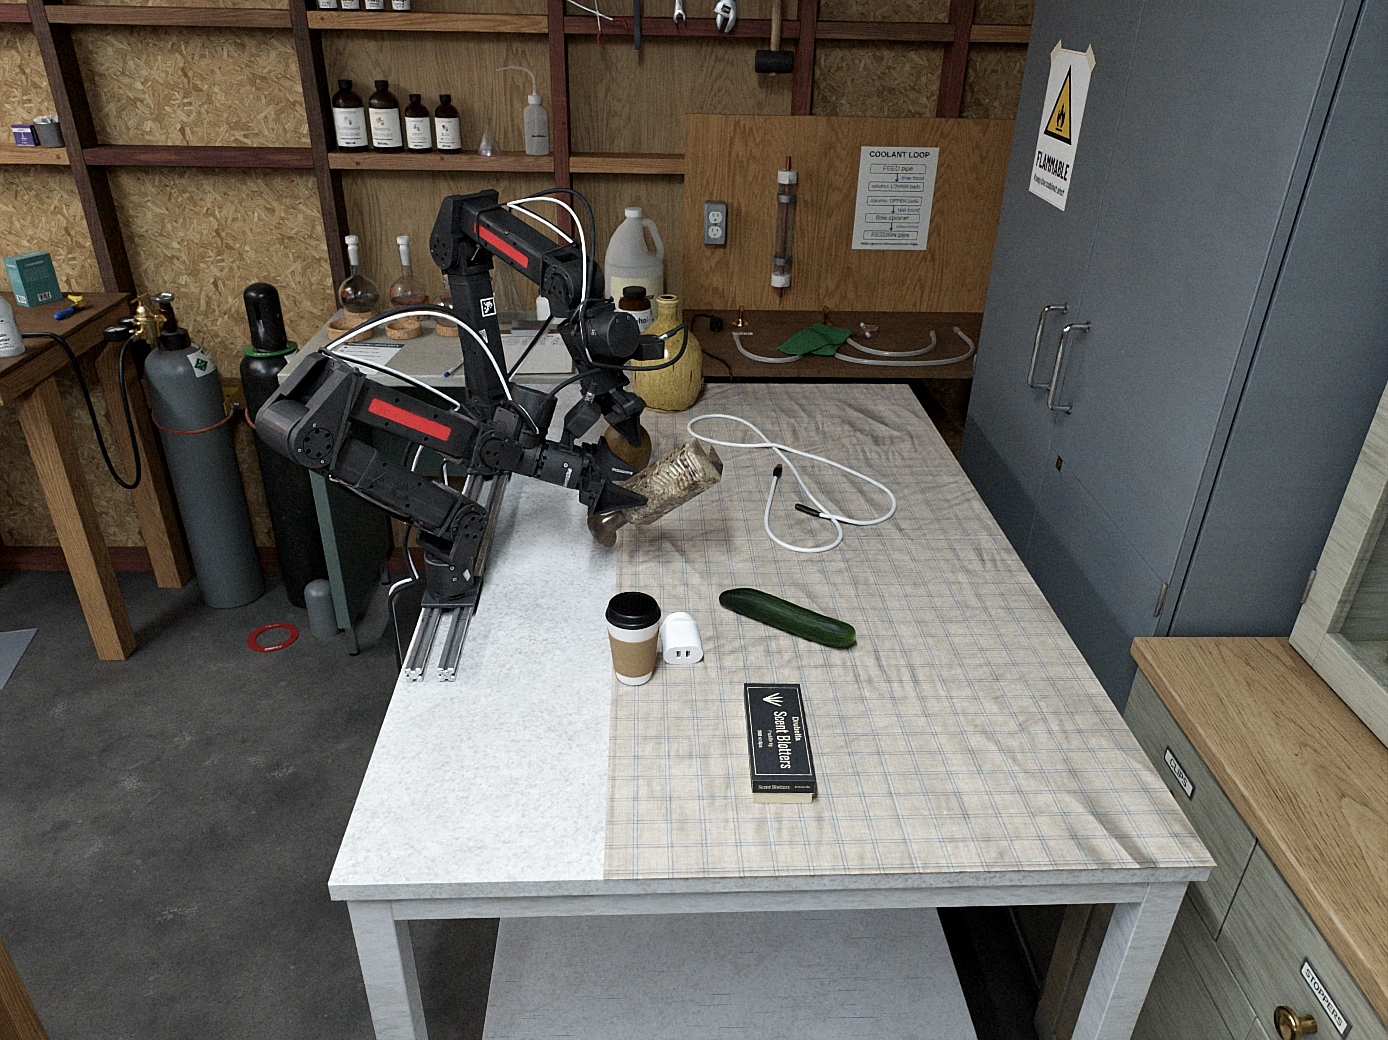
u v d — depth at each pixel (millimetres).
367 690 2594
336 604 2607
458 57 2485
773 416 1951
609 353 1353
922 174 2553
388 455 2857
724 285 2680
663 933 1685
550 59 2412
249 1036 1753
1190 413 1268
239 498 2807
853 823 1020
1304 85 1046
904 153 2527
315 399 1063
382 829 1001
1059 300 1684
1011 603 1384
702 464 1318
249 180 2613
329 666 2679
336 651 2738
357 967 1878
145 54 2462
